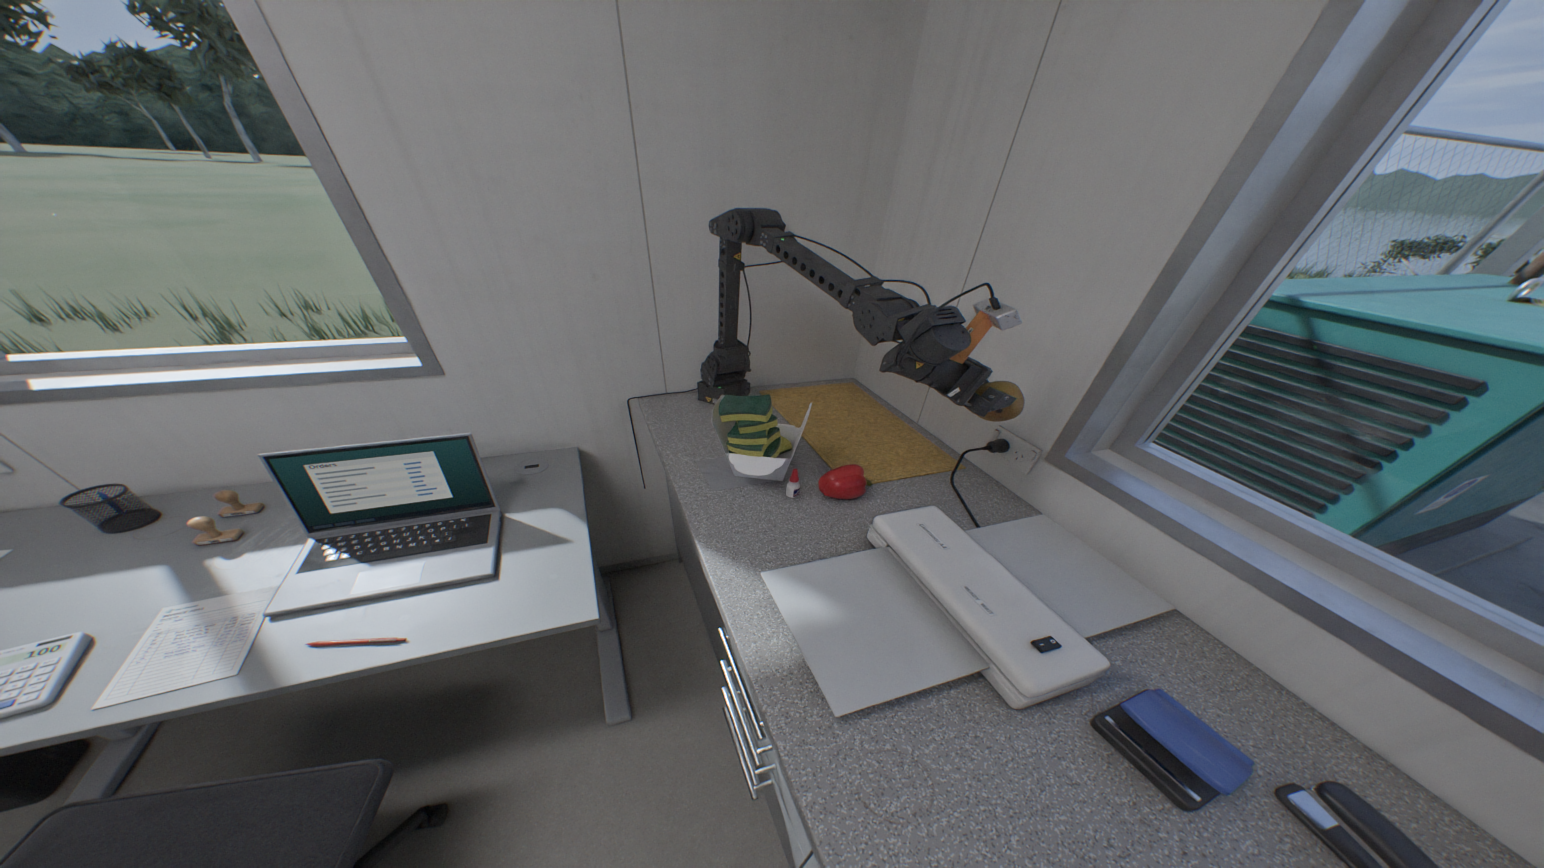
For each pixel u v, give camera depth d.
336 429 1.112
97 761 1.138
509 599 0.868
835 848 0.452
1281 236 0.610
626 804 1.144
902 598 0.681
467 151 0.848
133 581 0.862
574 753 1.236
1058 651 0.577
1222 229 0.590
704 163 0.974
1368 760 0.547
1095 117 0.684
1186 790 0.495
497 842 1.069
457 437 0.976
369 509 0.974
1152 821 0.484
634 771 1.206
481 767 1.197
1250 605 0.644
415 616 0.827
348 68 0.739
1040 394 0.876
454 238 0.930
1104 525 0.817
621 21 0.796
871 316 0.662
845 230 1.163
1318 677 0.594
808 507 0.905
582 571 0.935
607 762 1.221
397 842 1.006
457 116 0.814
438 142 0.829
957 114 0.905
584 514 1.083
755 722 0.643
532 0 0.750
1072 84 0.703
